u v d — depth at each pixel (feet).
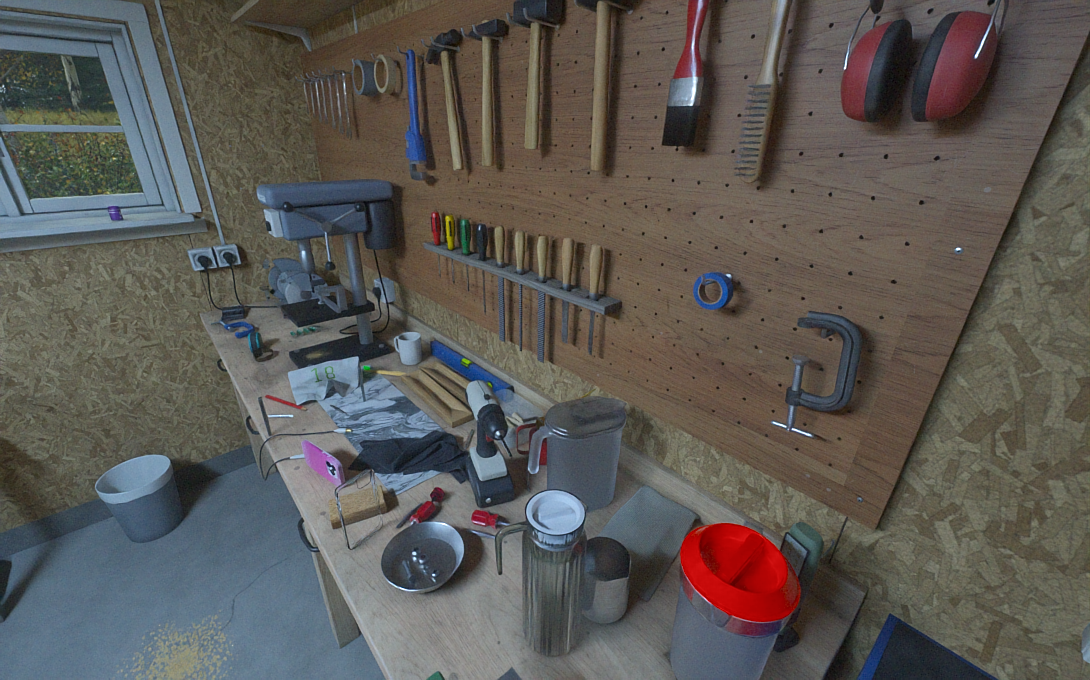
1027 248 1.687
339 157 6.333
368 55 4.931
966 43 1.430
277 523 6.860
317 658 5.106
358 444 3.894
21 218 5.591
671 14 2.359
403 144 4.862
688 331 2.784
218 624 5.448
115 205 6.218
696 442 3.073
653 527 3.074
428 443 3.766
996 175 1.635
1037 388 1.764
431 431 4.073
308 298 6.270
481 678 2.237
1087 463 1.715
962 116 1.660
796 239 2.189
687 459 3.171
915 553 2.239
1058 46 1.457
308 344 5.734
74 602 5.685
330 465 3.363
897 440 2.089
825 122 1.979
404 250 5.533
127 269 6.155
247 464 8.034
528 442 3.952
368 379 4.921
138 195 6.338
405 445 3.789
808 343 2.273
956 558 2.115
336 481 3.408
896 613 2.382
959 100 1.504
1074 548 1.804
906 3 1.693
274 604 5.685
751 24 2.095
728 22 2.165
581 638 2.419
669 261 2.756
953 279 1.797
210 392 7.287
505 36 3.301
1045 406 1.761
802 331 2.279
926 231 1.820
